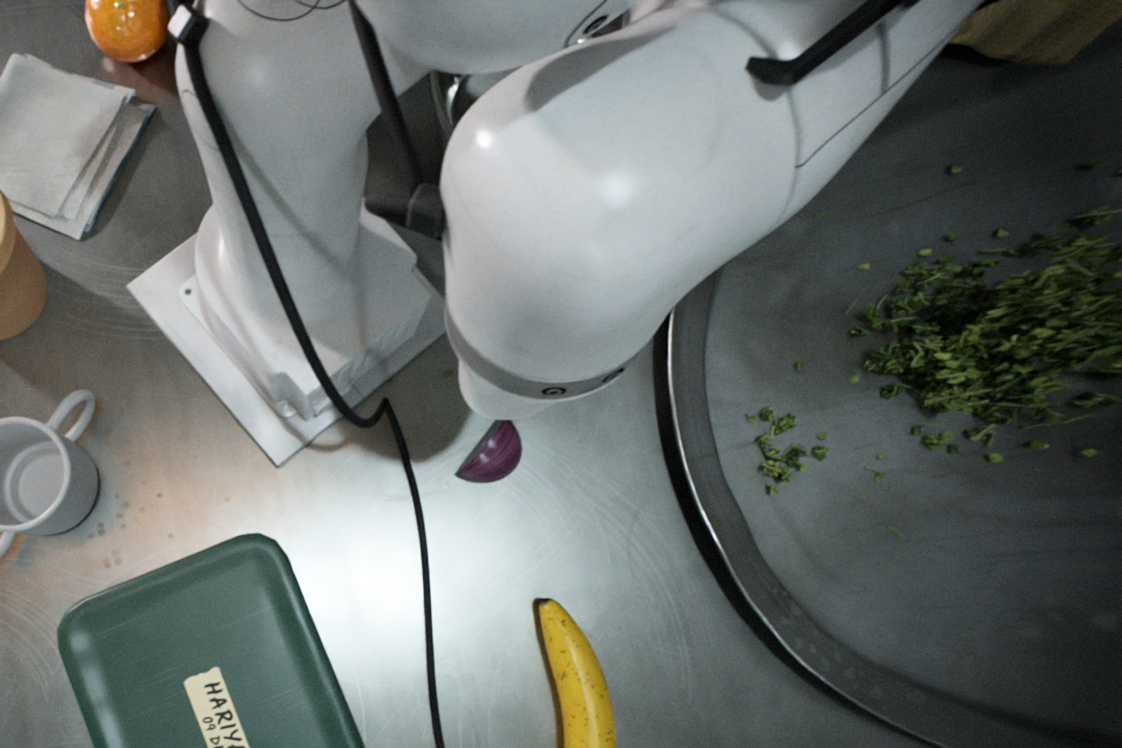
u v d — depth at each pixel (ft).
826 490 1.619
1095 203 1.721
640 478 1.622
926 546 1.603
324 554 1.586
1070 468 1.633
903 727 1.460
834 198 1.731
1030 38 1.677
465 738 1.532
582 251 0.521
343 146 0.875
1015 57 1.681
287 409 1.601
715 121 0.505
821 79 0.518
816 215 1.716
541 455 1.626
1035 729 1.500
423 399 1.642
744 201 0.535
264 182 0.901
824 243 1.713
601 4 0.399
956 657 1.566
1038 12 1.669
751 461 1.627
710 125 0.504
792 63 0.495
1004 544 1.606
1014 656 1.570
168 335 1.622
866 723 1.547
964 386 1.613
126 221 1.697
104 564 1.575
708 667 1.561
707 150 0.502
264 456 1.617
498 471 1.556
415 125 1.746
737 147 0.514
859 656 1.553
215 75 0.754
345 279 1.354
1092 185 1.727
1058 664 1.570
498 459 1.532
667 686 1.554
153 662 1.278
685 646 1.567
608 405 1.646
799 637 1.492
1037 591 1.592
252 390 1.606
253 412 1.598
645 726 1.540
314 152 0.849
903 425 1.646
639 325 0.625
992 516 1.615
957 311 1.688
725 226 0.538
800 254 1.708
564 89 0.516
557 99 0.516
